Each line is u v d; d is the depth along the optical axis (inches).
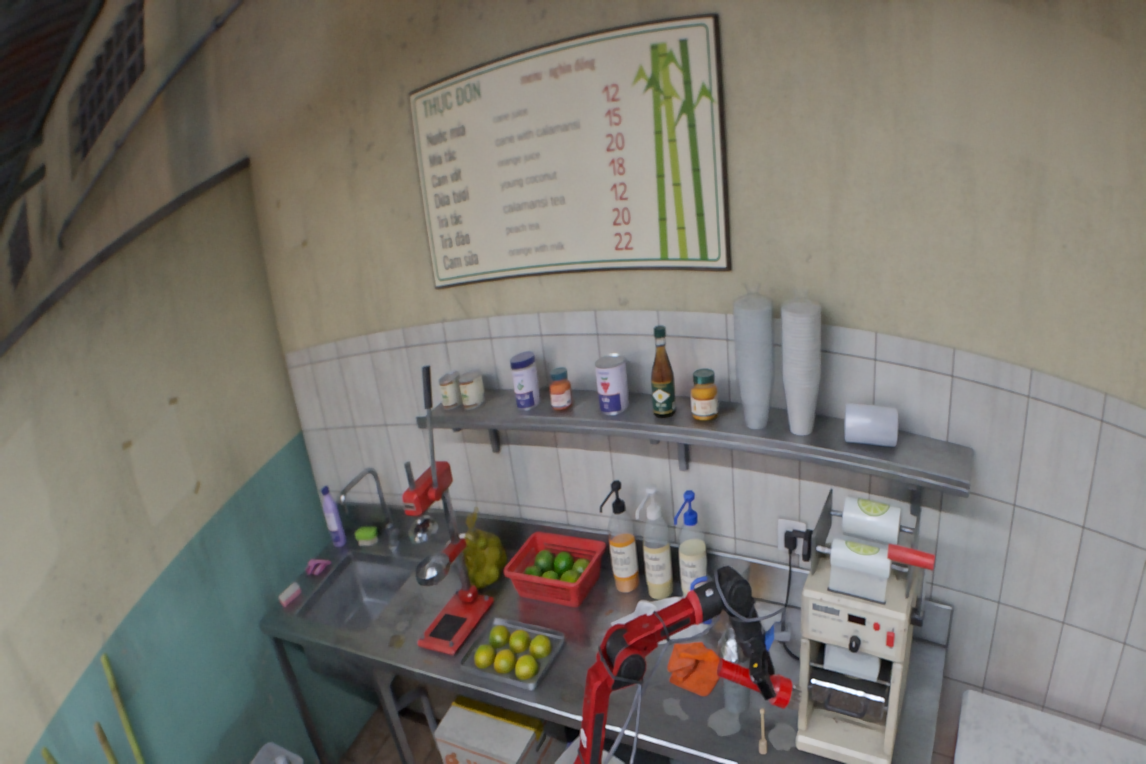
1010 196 47.15
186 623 82.72
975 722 70.57
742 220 58.61
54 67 42.70
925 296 56.35
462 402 78.82
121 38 50.62
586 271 66.80
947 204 50.22
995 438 61.29
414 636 85.08
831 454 61.42
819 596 58.24
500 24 51.01
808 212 55.86
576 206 62.34
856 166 51.43
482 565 88.23
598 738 56.70
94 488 60.27
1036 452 60.08
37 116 52.26
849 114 48.57
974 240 51.15
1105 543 61.63
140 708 76.17
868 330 60.67
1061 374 54.60
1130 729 71.80
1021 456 61.06
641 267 64.54
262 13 50.39
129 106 60.33
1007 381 57.46
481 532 94.64
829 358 63.84
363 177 66.58
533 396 74.00
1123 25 31.49
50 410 48.66
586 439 80.28
